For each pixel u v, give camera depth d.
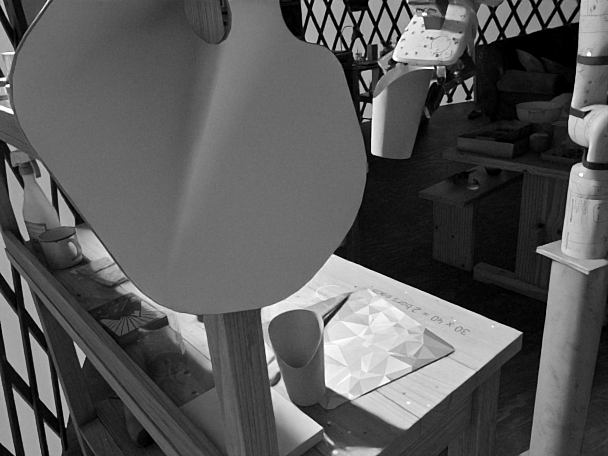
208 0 0.364
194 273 0.386
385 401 0.742
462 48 0.718
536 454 1.403
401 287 1.030
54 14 0.281
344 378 0.792
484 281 2.735
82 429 1.583
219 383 0.498
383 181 4.408
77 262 1.261
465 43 0.722
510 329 0.873
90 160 0.314
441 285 2.757
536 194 2.375
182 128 0.348
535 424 1.386
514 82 5.615
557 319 1.225
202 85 0.349
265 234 0.421
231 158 0.380
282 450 0.654
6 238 1.334
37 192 1.296
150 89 0.327
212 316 0.460
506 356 0.842
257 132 0.389
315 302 1.006
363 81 6.433
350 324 0.924
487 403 0.889
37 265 1.134
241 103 0.373
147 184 0.343
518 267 2.566
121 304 1.022
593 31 0.987
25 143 0.823
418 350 0.839
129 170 0.332
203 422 0.711
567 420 1.304
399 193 4.104
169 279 0.373
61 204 2.417
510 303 2.543
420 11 0.715
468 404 0.876
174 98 0.339
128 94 0.318
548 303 1.251
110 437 1.542
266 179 0.407
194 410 0.734
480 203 3.765
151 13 0.314
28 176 1.283
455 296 2.645
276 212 0.422
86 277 1.194
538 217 2.403
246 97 0.374
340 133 0.446
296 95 0.403
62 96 0.294
